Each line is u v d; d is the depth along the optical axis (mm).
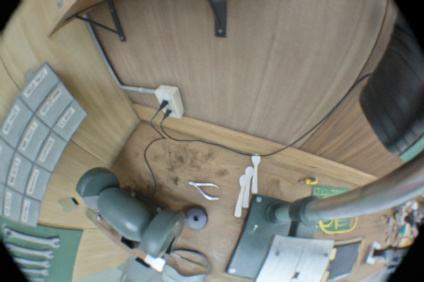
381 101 69
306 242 185
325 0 90
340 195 148
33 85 108
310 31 158
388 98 57
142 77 452
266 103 359
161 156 609
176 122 606
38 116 144
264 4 156
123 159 606
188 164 583
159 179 551
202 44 279
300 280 134
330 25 124
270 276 157
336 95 230
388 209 254
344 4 71
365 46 101
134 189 527
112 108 533
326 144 374
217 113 482
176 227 302
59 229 261
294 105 321
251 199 490
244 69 299
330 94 239
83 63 317
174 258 375
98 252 492
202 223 423
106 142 548
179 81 412
